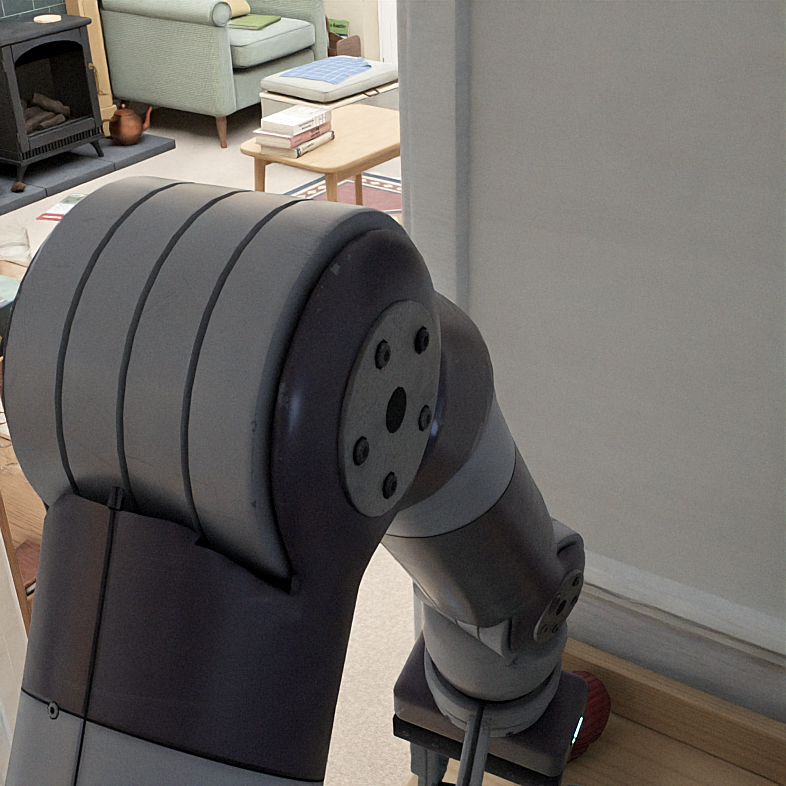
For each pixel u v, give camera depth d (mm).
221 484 242
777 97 724
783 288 776
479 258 909
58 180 4629
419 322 274
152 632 253
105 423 250
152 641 253
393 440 273
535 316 902
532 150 840
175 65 4933
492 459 384
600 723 929
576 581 514
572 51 789
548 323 898
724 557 899
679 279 817
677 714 947
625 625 989
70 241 261
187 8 4748
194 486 246
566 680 605
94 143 4824
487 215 887
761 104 731
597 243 843
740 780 924
